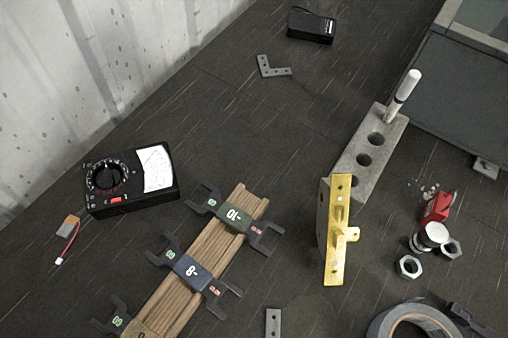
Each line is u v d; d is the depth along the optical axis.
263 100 0.638
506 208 0.555
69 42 0.474
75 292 0.453
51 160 0.550
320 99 0.648
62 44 0.466
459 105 0.549
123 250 0.484
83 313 0.440
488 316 0.469
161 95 0.630
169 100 0.625
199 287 0.435
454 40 0.486
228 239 0.494
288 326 0.447
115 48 0.551
